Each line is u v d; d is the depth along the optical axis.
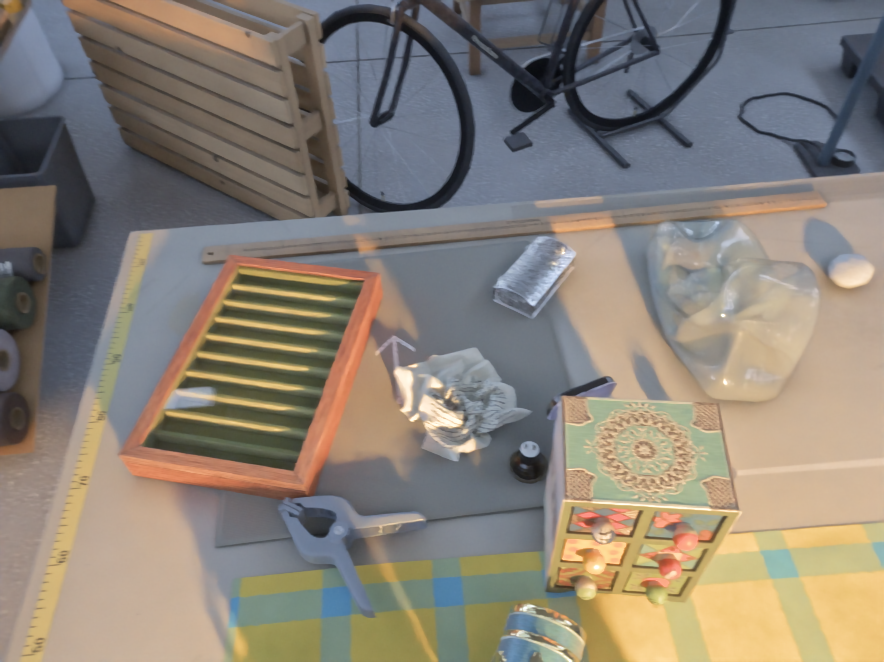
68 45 3.363
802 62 3.074
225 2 2.219
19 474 1.945
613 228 1.230
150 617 0.841
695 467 0.685
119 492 0.944
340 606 0.840
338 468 0.952
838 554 0.861
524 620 0.739
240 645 0.817
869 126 2.779
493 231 1.225
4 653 1.657
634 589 0.820
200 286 1.175
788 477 0.927
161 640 0.825
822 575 0.846
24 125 2.448
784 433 0.967
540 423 0.985
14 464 1.965
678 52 3.163
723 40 2.682
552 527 0.777
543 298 1.112
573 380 1.032
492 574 0.858
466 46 3.260
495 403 0.966
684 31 3.271
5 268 2.004
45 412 2.069
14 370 1.981
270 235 1.247
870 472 0.928
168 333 1.114
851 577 0.844
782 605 0.826
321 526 0.901
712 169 2.655
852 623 0.812
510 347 1.070
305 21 2.024
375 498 0.922
